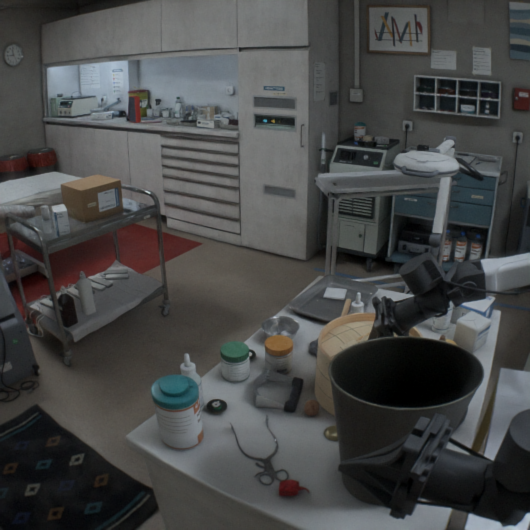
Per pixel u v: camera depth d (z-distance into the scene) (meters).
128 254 3.764
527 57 2.899
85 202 2.368
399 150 3.648
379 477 0.365
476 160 3.115
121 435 1.728
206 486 0.728
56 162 5.315
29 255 3.629
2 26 4.554
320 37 3.413
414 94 3.308
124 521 1.242
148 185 4.436
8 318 1.942
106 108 5.097
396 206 3.196
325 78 3.565
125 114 5.009
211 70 4.472
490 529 0.536
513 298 2.802
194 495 0.800
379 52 3.544
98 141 4.748
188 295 3.098
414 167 1.230
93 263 3.555
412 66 3.443
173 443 0.811
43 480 1.373
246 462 0.792
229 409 0.962
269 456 0.806
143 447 0.820
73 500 1.303
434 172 1.184
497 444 0.748
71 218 2.455
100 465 1.518
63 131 5.101
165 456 0.798
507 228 3.251
